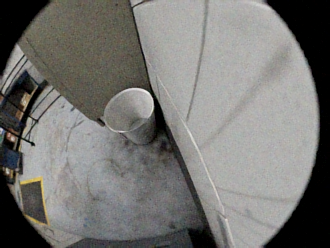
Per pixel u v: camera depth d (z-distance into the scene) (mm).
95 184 517
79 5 116
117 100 494
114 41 284
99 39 253
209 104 95
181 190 463
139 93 494
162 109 440
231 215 86
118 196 477
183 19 65
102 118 759
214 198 144
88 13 156
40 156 662
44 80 1591
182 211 405
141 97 516
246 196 59
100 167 571
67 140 708
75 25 167
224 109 74
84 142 675
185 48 91
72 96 394
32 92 1444
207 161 143
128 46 321
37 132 863
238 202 72
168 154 568
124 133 393
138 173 535
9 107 740
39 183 501
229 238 84
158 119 686
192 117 152
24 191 413
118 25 237
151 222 390
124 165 566
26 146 786
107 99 514
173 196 453
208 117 105
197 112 129
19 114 955
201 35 60
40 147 723
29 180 508
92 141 670
